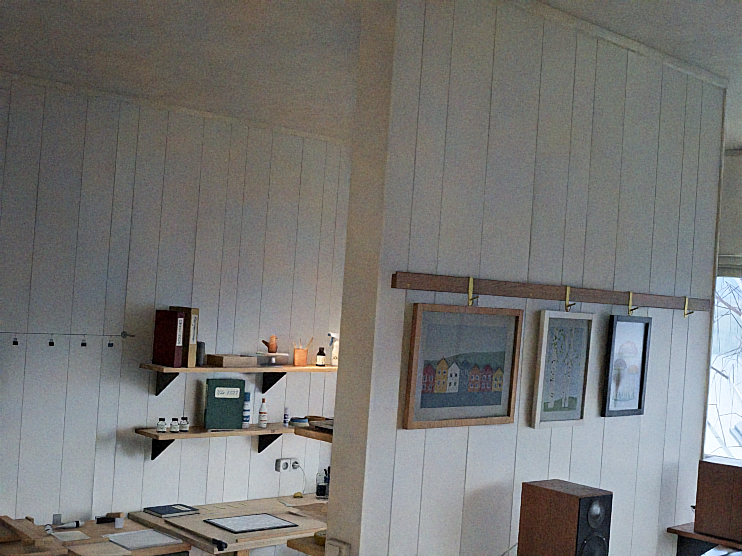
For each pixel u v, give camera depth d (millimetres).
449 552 2574
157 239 4713
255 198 5089
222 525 4416
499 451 2694
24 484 4307
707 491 3215
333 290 5465
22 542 3805
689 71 3251
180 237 4798
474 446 2624
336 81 3950
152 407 4727
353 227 2424
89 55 3763
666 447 3277
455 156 2533
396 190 2397
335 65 3668
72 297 4432
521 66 2697
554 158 2810
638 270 3121
